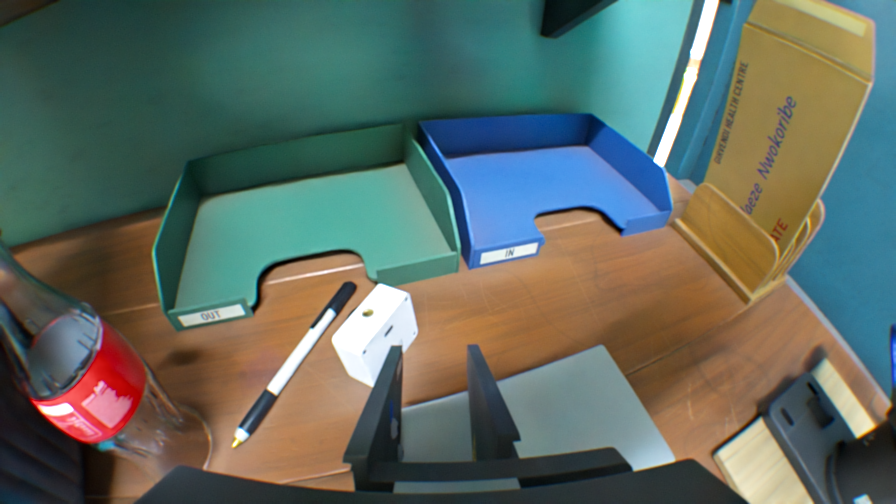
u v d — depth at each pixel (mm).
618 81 452
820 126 172
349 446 62
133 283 256
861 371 208
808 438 158
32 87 207
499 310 265
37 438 93
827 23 137
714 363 230
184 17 247
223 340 228
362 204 328
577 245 323
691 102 487
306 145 342
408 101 387
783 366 223
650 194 360
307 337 228
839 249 311
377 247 287
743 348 239
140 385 118
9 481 67
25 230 283
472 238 277
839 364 217
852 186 283
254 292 245
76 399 87
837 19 128
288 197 332
